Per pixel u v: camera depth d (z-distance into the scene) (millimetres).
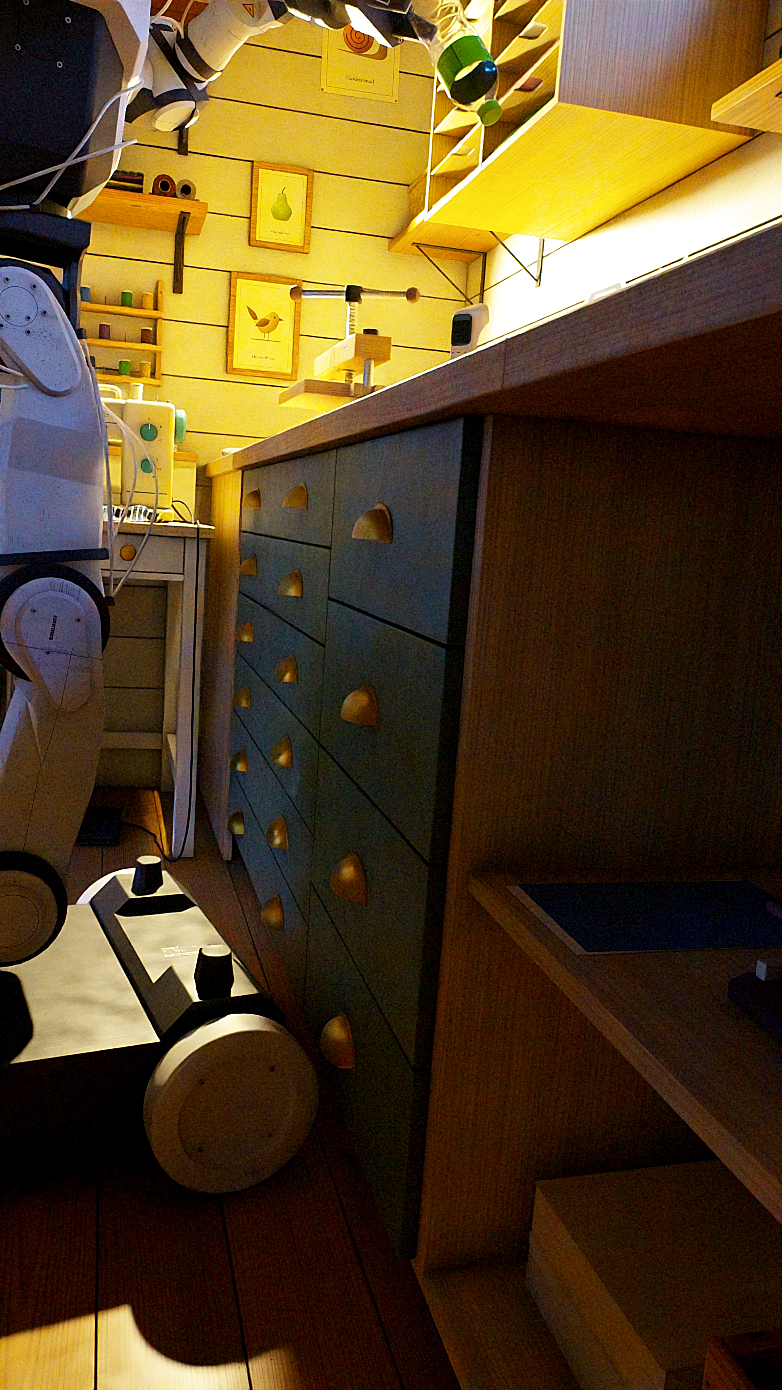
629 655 914
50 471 1217
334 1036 1184
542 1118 971
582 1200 912
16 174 1125
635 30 1564
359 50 2773
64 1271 1074
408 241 2736
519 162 1816
